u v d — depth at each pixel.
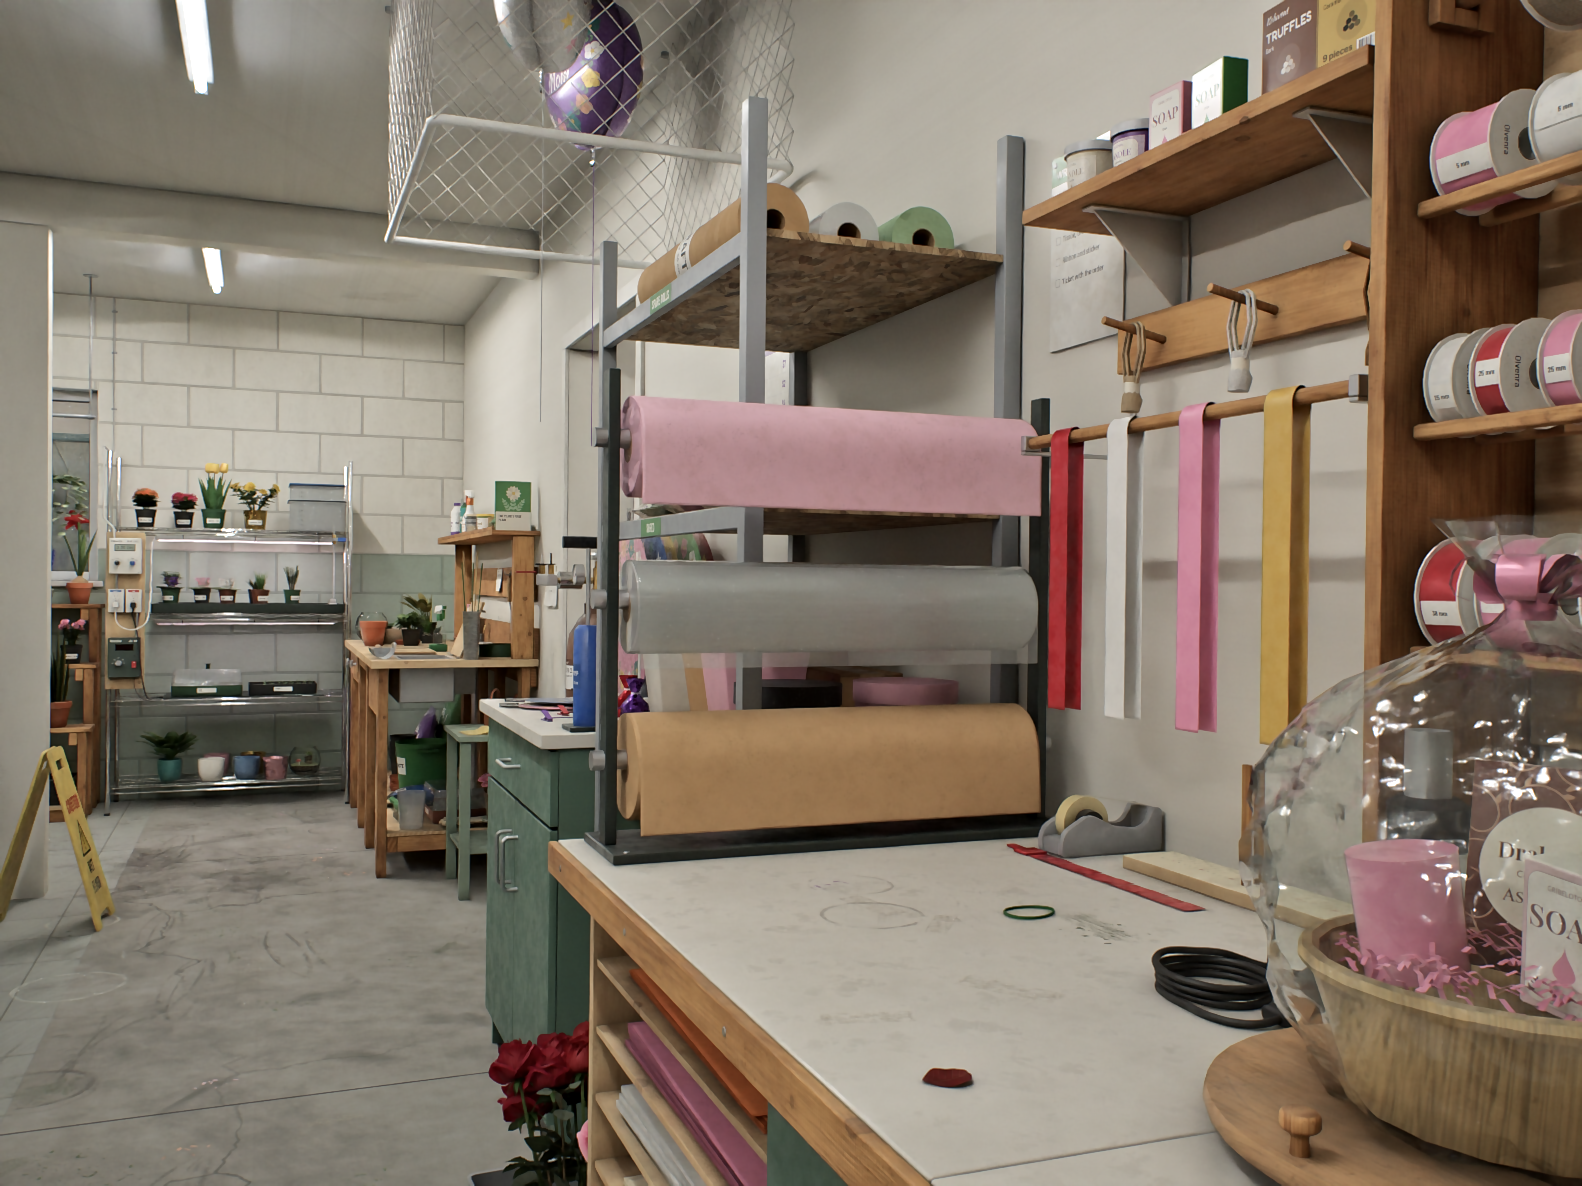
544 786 2.816
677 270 2.346
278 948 4.408
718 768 1.649
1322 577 1.469
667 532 2.256
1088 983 1.145
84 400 7.280
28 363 5.054
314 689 7.259
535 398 5.782
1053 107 1.980
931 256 2.009
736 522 1.925
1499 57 1.190
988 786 1.785
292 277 6.681
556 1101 2.029
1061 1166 0.786
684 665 2.513
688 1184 1.408
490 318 6.960
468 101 4.185
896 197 2.472
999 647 1.848
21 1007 3.801
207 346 7.385
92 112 4.345
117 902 5.011
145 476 7.279
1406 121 1.152
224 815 6.835
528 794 2.985
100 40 3.761
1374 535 1.154
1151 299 1.757
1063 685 1.633
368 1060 3.397
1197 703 1.399
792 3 2.971
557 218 5.366
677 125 3.800
